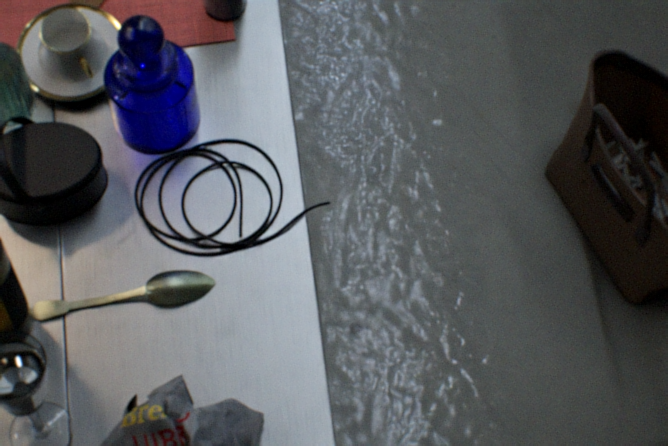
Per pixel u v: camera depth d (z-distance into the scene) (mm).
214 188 2001
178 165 2018
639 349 2890
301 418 1857
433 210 3031
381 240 3003
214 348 1900
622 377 2866
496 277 2963
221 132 2039
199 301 1929
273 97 2062
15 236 1975
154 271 1949
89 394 1876
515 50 3196
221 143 2032
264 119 2047
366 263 2981
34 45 2075
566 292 2946
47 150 1954
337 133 3114
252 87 2070
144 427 1788
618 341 2899
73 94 2047
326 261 2985
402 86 3161
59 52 2005
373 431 2827
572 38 3207
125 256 1959
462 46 3203
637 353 2887
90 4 2125
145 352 1899
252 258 1955
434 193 3048
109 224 1980
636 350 2890
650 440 2810
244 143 2028
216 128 2042
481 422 2831
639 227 2795
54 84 2053
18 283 1830
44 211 1948
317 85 3166
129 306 1928
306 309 1922
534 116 3123
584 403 2844
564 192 3014
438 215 3026
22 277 1948
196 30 2109
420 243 2999
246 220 1979
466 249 2991
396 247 2996
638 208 2780
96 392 1877
